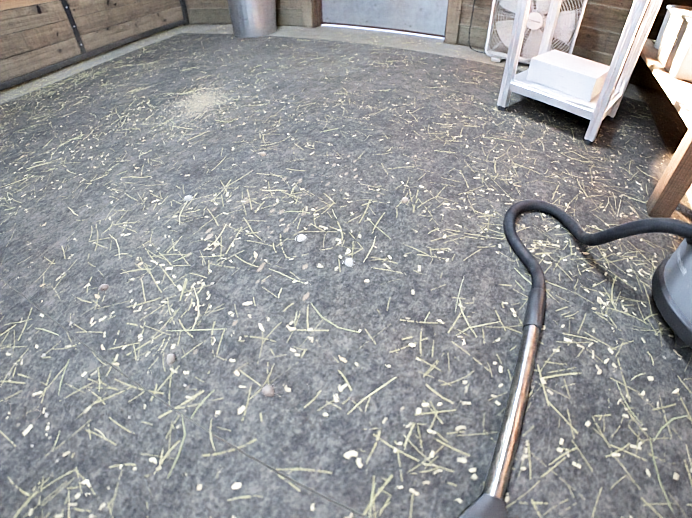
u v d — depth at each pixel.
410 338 0.770
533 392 0.677
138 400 0.656
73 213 1.079
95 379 0.681
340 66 2.030
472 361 0.730
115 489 0.537
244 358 0.733
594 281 0.879
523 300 0.839
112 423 0.619
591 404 0.652
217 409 0.654
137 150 1.361
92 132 1.516
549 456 0.588
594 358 0.724
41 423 0.606
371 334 0.777
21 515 0.495
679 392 0.655
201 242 0.975
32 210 1.098
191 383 0.689
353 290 0.861
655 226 0.689
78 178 1.232
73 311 0.802
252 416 0.648
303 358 0.736
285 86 1.799
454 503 0.542
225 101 1.678
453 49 2.372
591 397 0.662
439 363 0.728
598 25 1.983
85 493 0.527
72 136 1.502
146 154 1.334
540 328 0.742
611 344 0.747
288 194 1.125
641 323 0.783
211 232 1.003
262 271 0.901
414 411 0.658
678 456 0.567
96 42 2.535
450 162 1.265
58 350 0.724
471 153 1.315
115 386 0.674
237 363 0.724
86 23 2.410
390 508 0.540
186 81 1.936
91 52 2.519
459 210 1.074
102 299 0.831
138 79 2.038
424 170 1.225
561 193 1.151
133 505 0.522
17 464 0.550
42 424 0.605
